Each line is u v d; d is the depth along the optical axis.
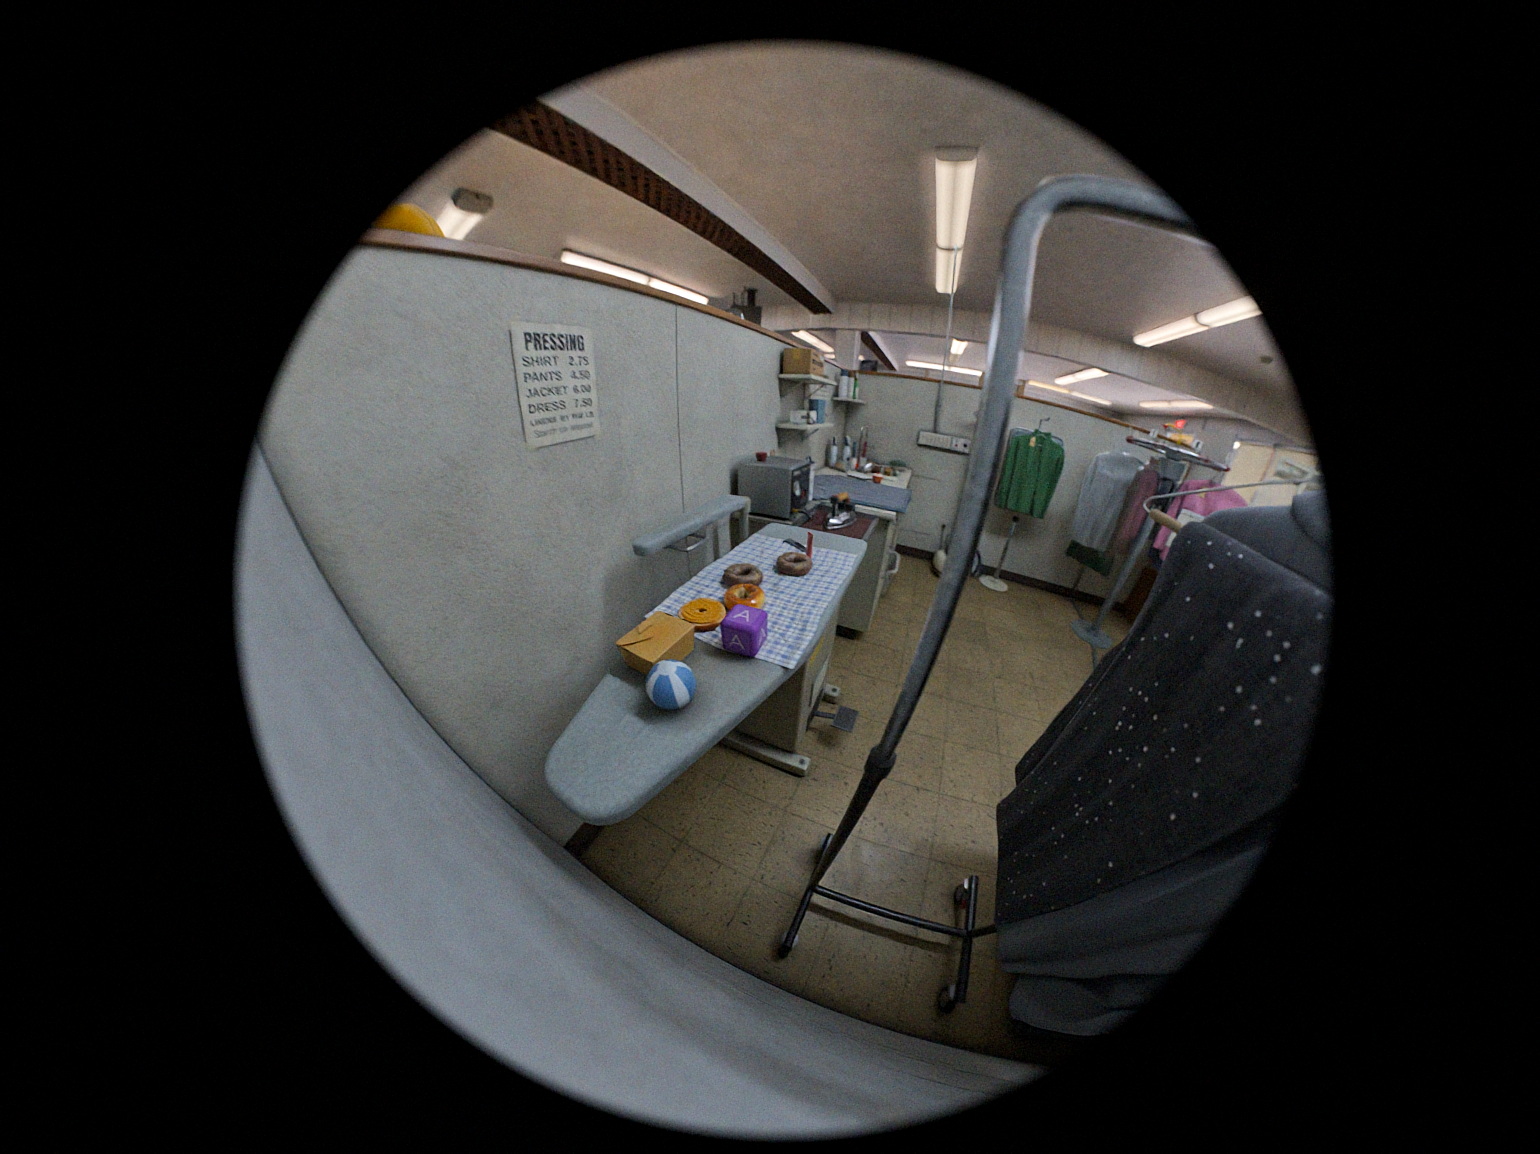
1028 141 0.733
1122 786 0.208
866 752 1.434
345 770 0.086
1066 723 0.382
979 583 2.895
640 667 0.615
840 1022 0.388
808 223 1.926
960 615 2.427
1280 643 0.099
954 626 2.302
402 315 0.279
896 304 3.713
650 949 0.294
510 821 0.444
